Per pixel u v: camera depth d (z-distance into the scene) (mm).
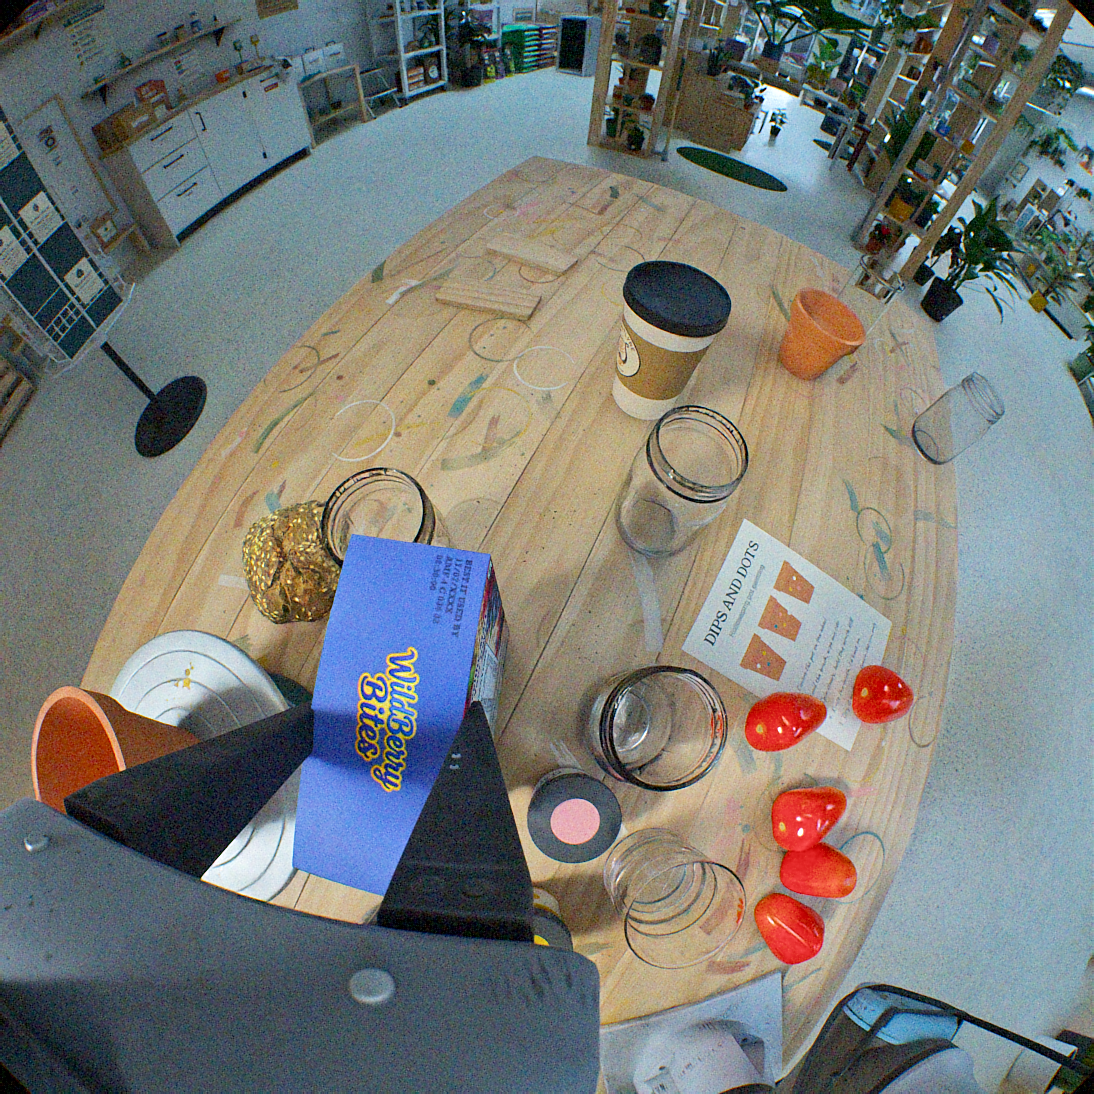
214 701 218
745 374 476
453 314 483
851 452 449
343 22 1688
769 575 386
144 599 340
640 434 433
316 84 2058
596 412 439
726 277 550
